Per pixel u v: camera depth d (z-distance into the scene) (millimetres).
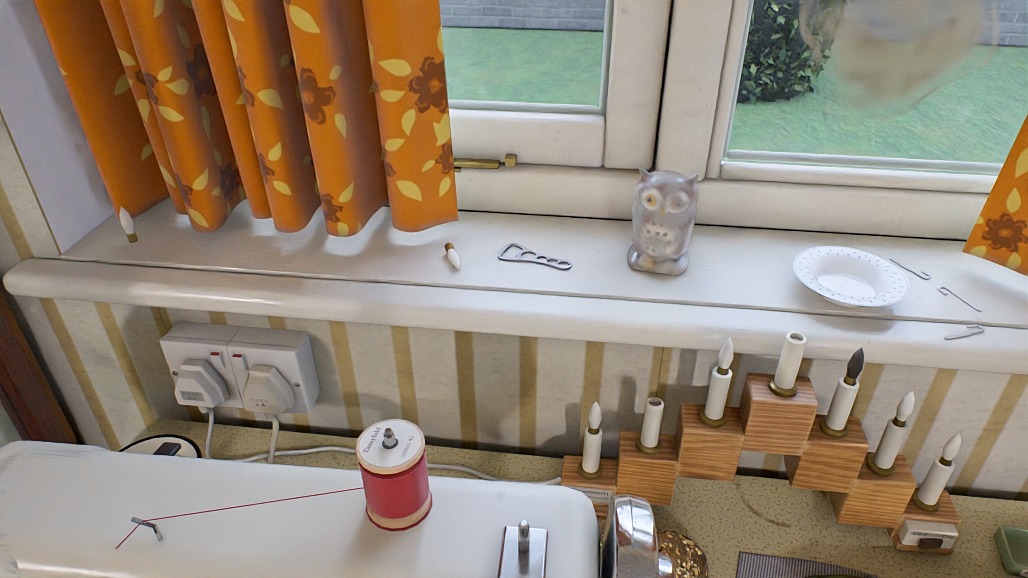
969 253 665
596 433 644
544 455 771
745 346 598
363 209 709
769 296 635
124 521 341
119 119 697
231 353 696
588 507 356
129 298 661
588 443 648
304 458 738
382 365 727
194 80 659
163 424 780
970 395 650
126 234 715
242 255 698
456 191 760
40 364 798
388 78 614
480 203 764
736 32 638
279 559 325
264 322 715
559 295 646
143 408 817
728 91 669
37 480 362
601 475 673
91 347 771
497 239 722
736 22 634
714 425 609
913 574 621
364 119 684
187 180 674
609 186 733
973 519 669
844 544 647
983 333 589
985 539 650
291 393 711
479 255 696
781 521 669
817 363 653
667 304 627
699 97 668
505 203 760
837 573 621
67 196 706
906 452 700
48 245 696
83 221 731
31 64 648
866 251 700
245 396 694
